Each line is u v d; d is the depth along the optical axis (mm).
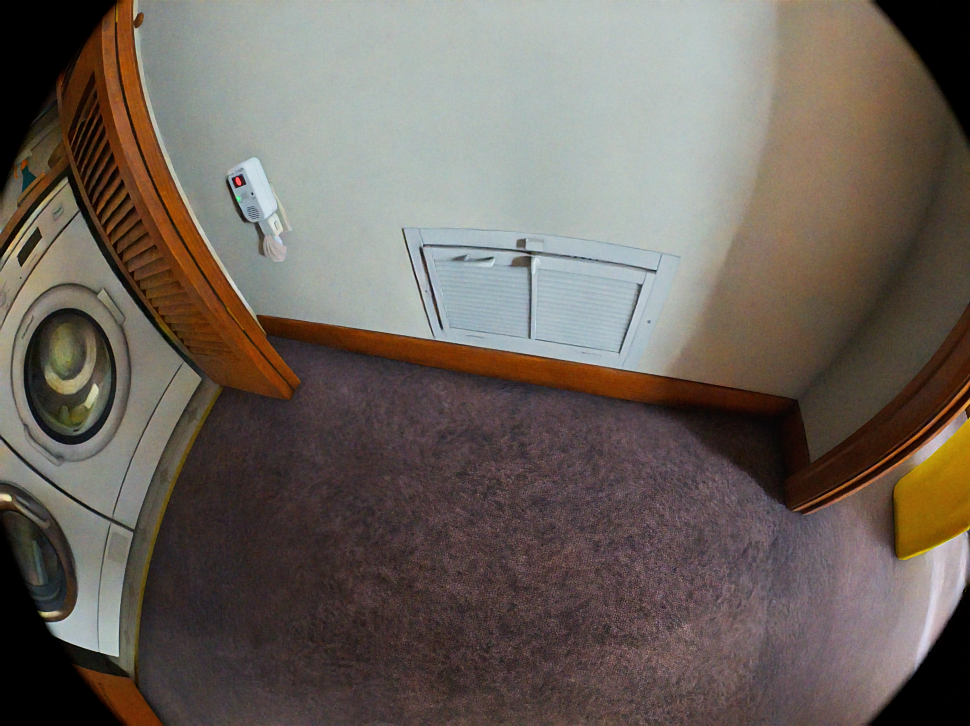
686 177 288
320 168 385
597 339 537
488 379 702
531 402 660
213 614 341
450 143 333
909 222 125
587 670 331
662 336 498
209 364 619
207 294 407
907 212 120
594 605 407
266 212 424
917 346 155
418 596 434
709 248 348
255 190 383
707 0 105
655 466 549
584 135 290
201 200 457
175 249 315
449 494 551
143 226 268
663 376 575
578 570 449
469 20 198
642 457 564
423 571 463
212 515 497
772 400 518
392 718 272
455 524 516
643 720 239
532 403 659
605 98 247
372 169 380
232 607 367
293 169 389
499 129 308
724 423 583
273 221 459
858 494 381
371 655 356
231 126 312
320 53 229
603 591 420
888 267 201
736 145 230
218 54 185
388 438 627
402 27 208
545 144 311
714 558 417
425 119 310
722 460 533
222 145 343
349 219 461
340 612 404
